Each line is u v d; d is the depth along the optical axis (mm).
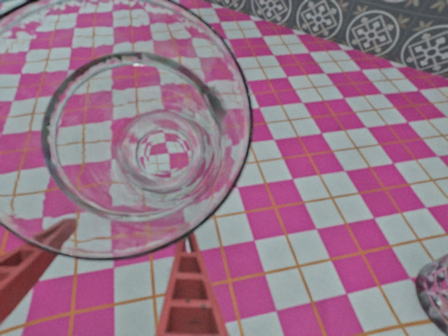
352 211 313
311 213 309
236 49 512
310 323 242
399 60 504
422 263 280
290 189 328
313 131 390
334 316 246
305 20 544
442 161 366
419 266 278
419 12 446
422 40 467
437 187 339
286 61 495
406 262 280
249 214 305
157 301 248
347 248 286
